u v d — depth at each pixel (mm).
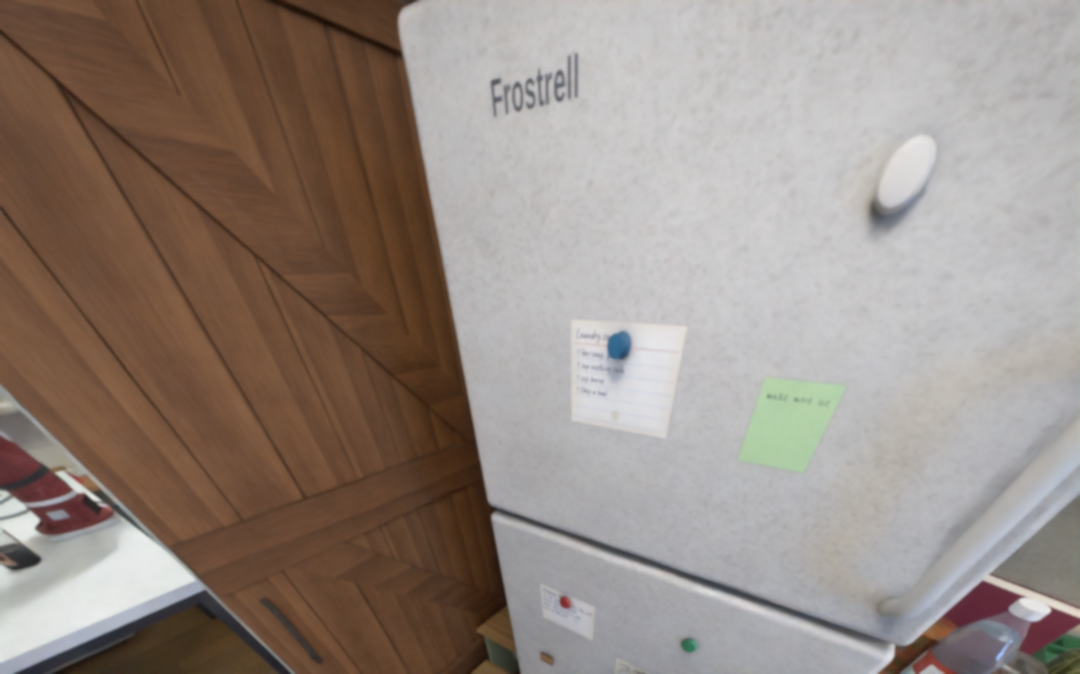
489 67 316
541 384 476
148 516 674
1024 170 215
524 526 681
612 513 543
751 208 283
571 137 314
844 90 231
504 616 1615
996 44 198
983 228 234
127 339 573
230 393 692
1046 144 207
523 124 327
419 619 1351
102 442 596
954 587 363
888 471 335
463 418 1121
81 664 1996
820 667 508
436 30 320
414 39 332
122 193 518
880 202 243
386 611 1212
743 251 300
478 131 348
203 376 655
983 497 311
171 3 488
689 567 526
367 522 1010
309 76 608
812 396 332
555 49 288
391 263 812
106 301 544
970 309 256
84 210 500
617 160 307
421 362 946
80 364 549
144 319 578
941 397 289
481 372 516
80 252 511
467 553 1410
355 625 1137
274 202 628
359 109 671
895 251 258
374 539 1065
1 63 423
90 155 488
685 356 368
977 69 205
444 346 990
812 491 380
